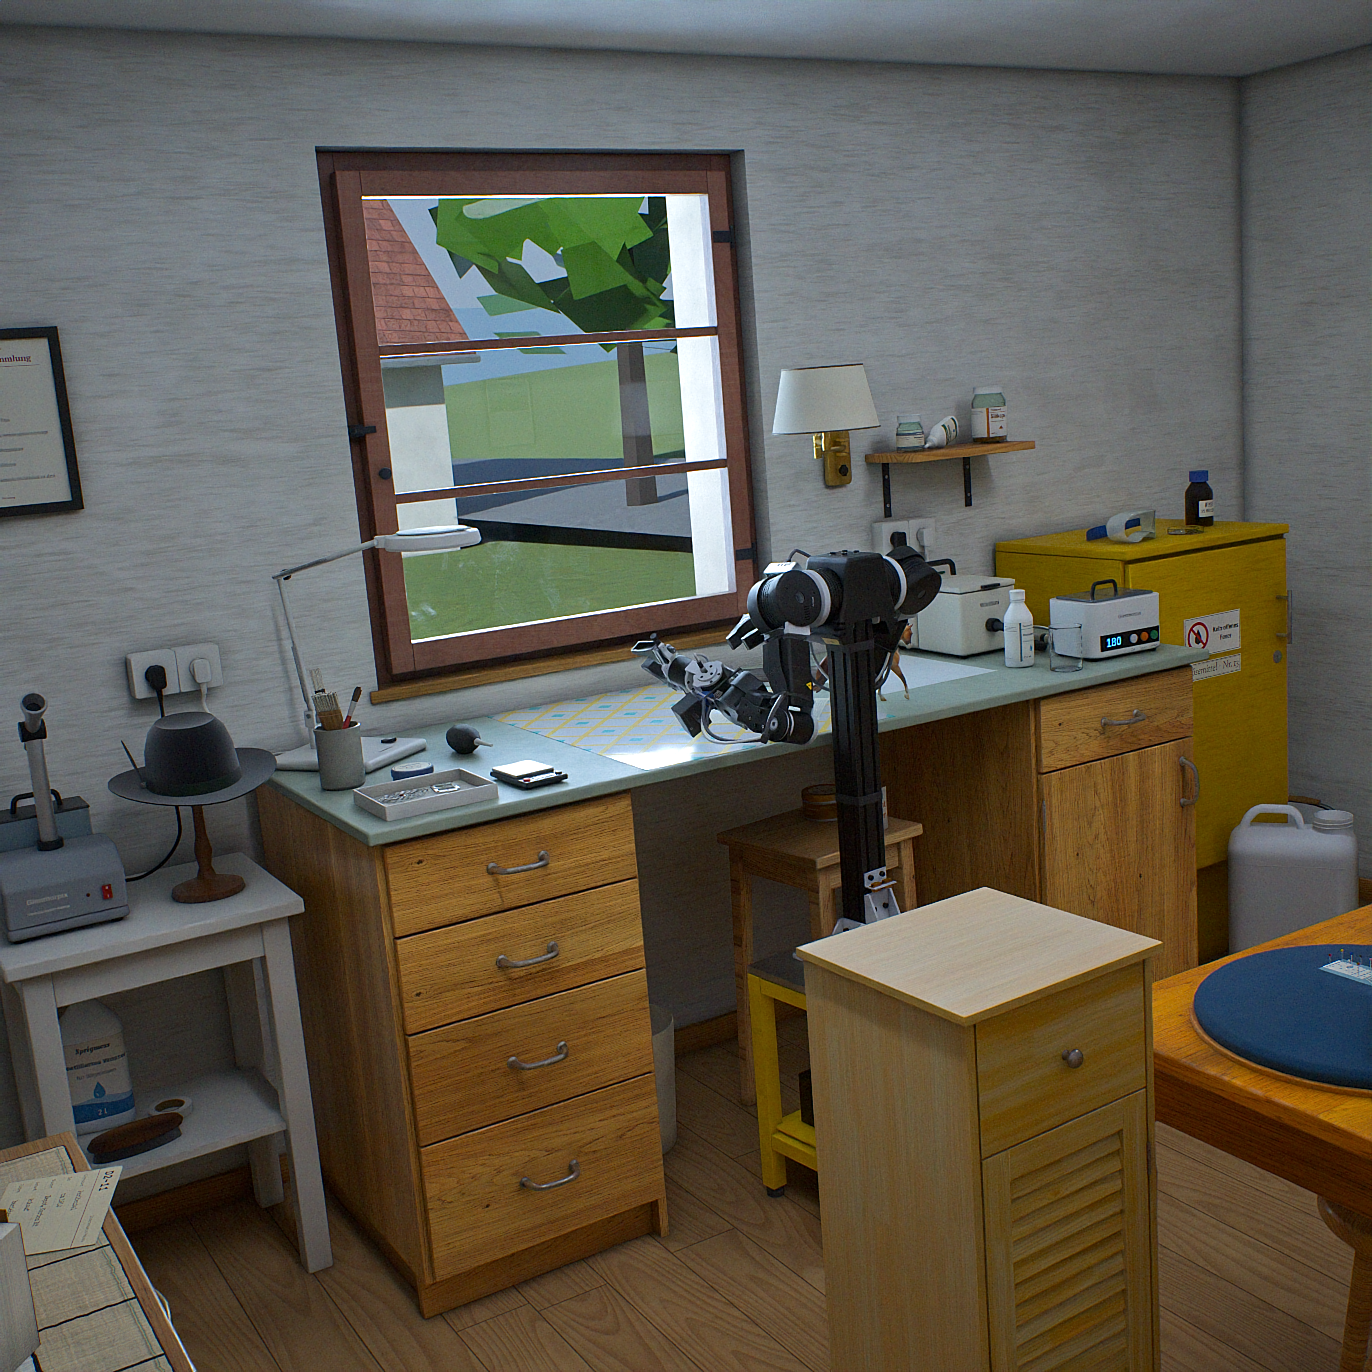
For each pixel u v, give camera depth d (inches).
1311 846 147.69
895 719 120.24
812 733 107.48
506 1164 108.20
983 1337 70.76
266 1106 116.47
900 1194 73.87
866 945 76.49
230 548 121.41
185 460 118.87
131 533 117.49
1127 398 168.72
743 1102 137.00
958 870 140.85
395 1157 108.17
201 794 109.03
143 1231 123.46
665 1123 128.95
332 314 123.31
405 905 102.00
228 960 109.72
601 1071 111.27
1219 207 172.42
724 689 112.99
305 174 120.93
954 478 157.71
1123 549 146.94
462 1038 105.29
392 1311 109.88
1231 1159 121.43
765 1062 118.69
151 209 115.47
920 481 155.52
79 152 112.51
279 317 121.22
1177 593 149.88
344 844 106.48
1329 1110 70.65
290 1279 114.96
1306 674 176.81
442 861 102.98
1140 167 165.66
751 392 145.98
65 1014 113.79
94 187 113.30
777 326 144.72
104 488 116.12
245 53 117.57
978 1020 67.71
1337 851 146.70
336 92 121.40
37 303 112.27
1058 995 70.93
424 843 102.16
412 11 114.37
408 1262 109.58
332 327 123.44
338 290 125.71
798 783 152.24
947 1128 70.11
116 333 115.26
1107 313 165.74
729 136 139.73
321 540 125.03
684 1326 105.46
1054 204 160.16
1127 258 166.27
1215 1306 103.09
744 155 140.83
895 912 116.50
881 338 150.98
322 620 125.86
